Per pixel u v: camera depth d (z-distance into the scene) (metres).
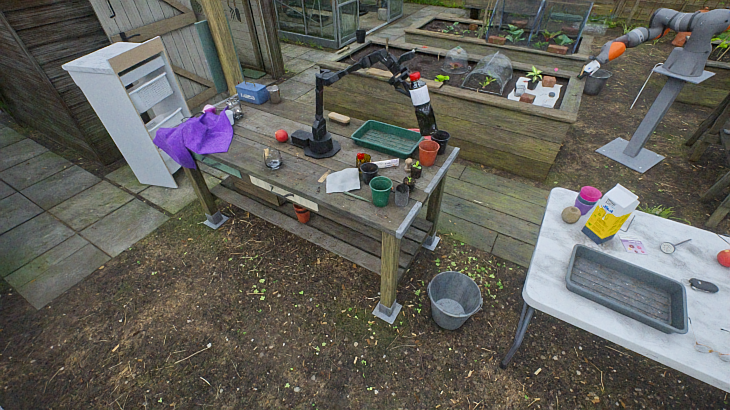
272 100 2.263
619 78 4.574
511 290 2.099
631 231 1.473
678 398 1.639
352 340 1.863
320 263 2.261
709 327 1.141
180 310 2.004
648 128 2.949
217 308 2.014
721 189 2.550
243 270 2.221
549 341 1.855
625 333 1.127
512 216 2.595
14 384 1.699
